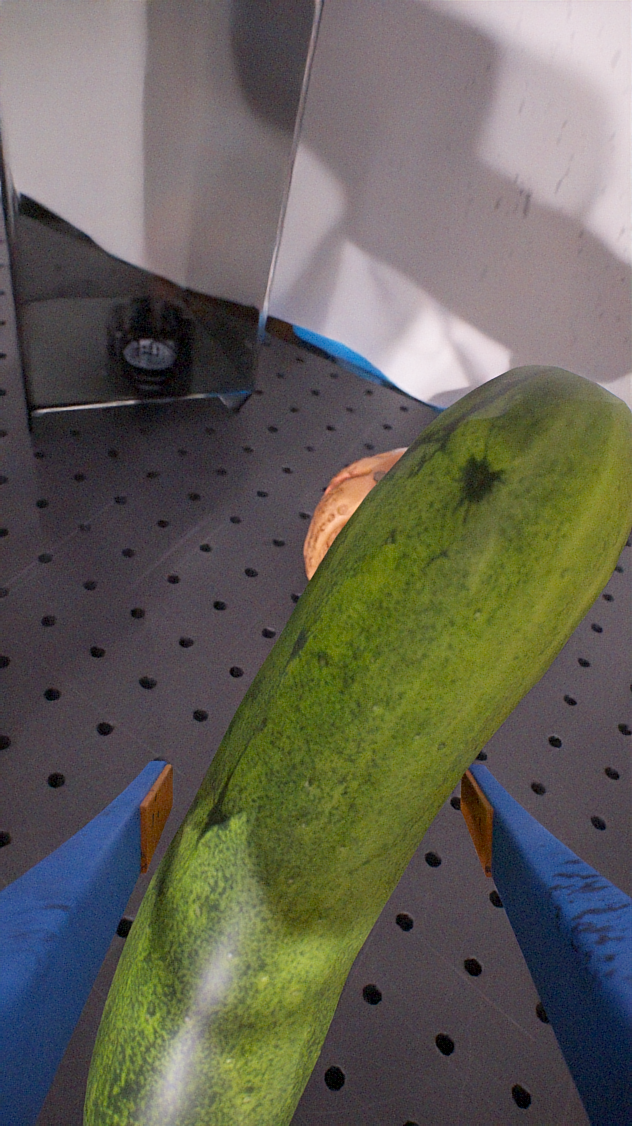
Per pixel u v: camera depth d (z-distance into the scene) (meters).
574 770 0.315
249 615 0.340
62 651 0.309
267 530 0.381
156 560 0.353
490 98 0.382
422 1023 0.239
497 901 0.277
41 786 0.269
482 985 0.250
